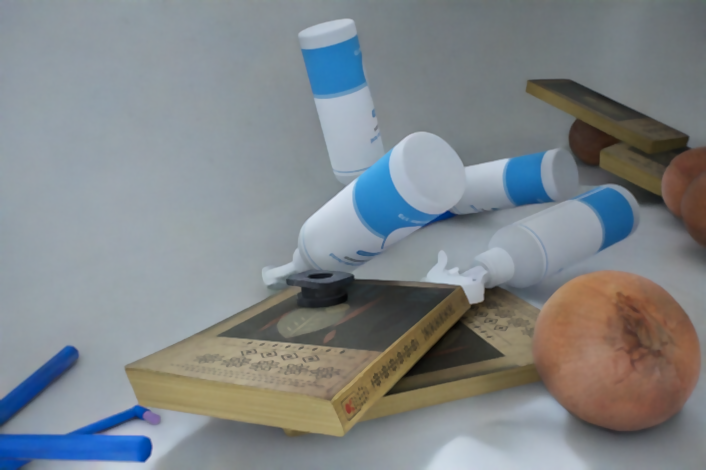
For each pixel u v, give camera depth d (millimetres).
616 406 303
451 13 975
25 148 497
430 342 361
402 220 379
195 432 337
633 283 316
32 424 346
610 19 1158
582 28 1164
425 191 361
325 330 353
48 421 348
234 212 642
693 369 308
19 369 399
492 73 1064
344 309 388
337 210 411
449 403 359
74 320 460
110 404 364
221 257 575
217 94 642
